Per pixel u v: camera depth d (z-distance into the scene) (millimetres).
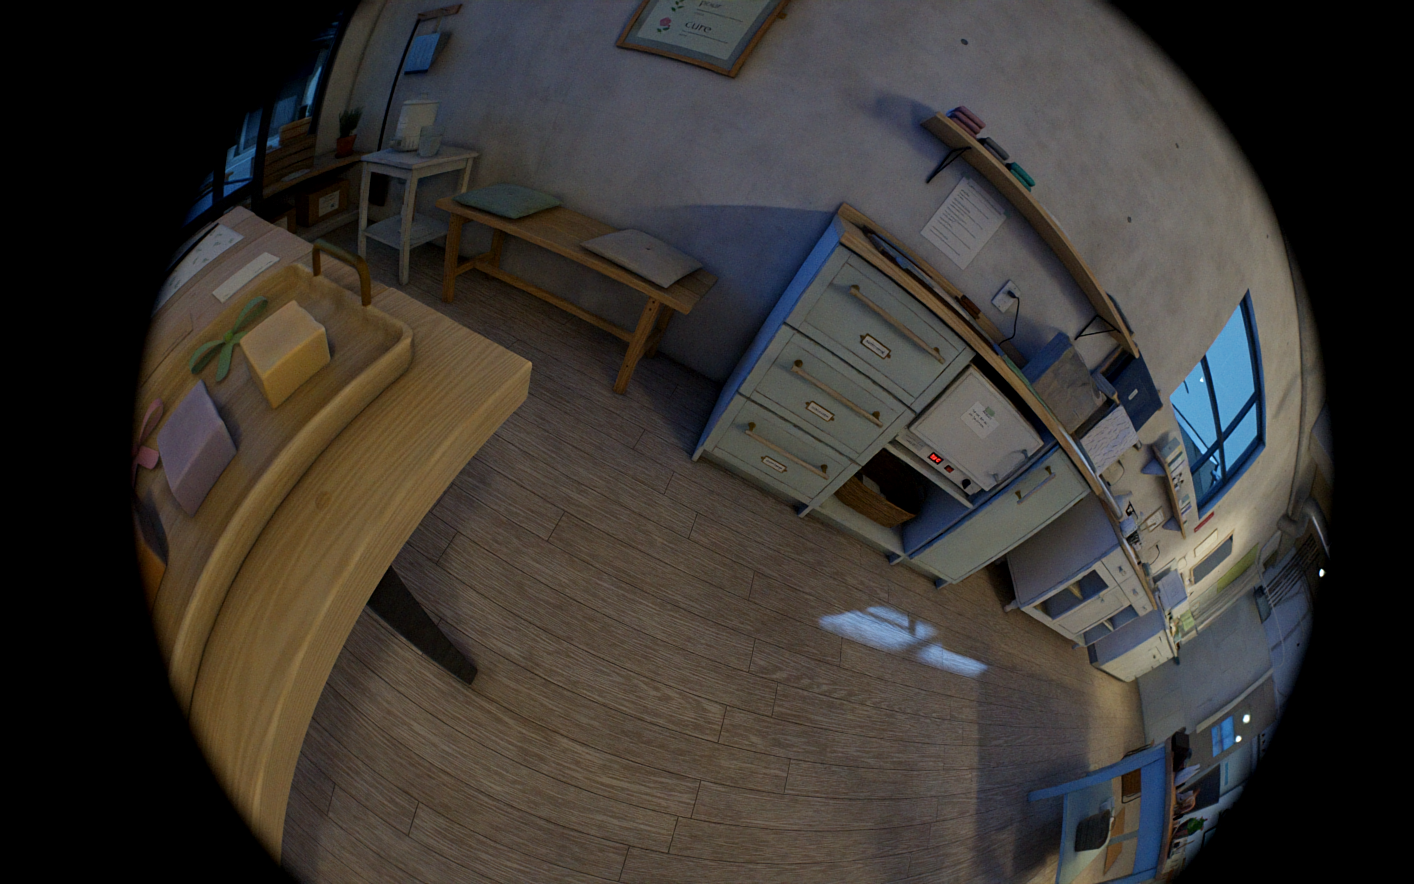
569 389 1222
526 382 237
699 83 805
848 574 1319
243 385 84
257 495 71
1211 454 1037
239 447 75
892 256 698
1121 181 549
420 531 715
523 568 815
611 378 1350
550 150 1009
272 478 80
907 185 931
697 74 779
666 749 709
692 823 606
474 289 1279
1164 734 1759
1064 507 1040
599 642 803
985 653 1423
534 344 1265
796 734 862
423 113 657
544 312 1398
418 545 694
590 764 613
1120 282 820
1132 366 937
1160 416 1066
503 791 481
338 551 105
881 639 1201
